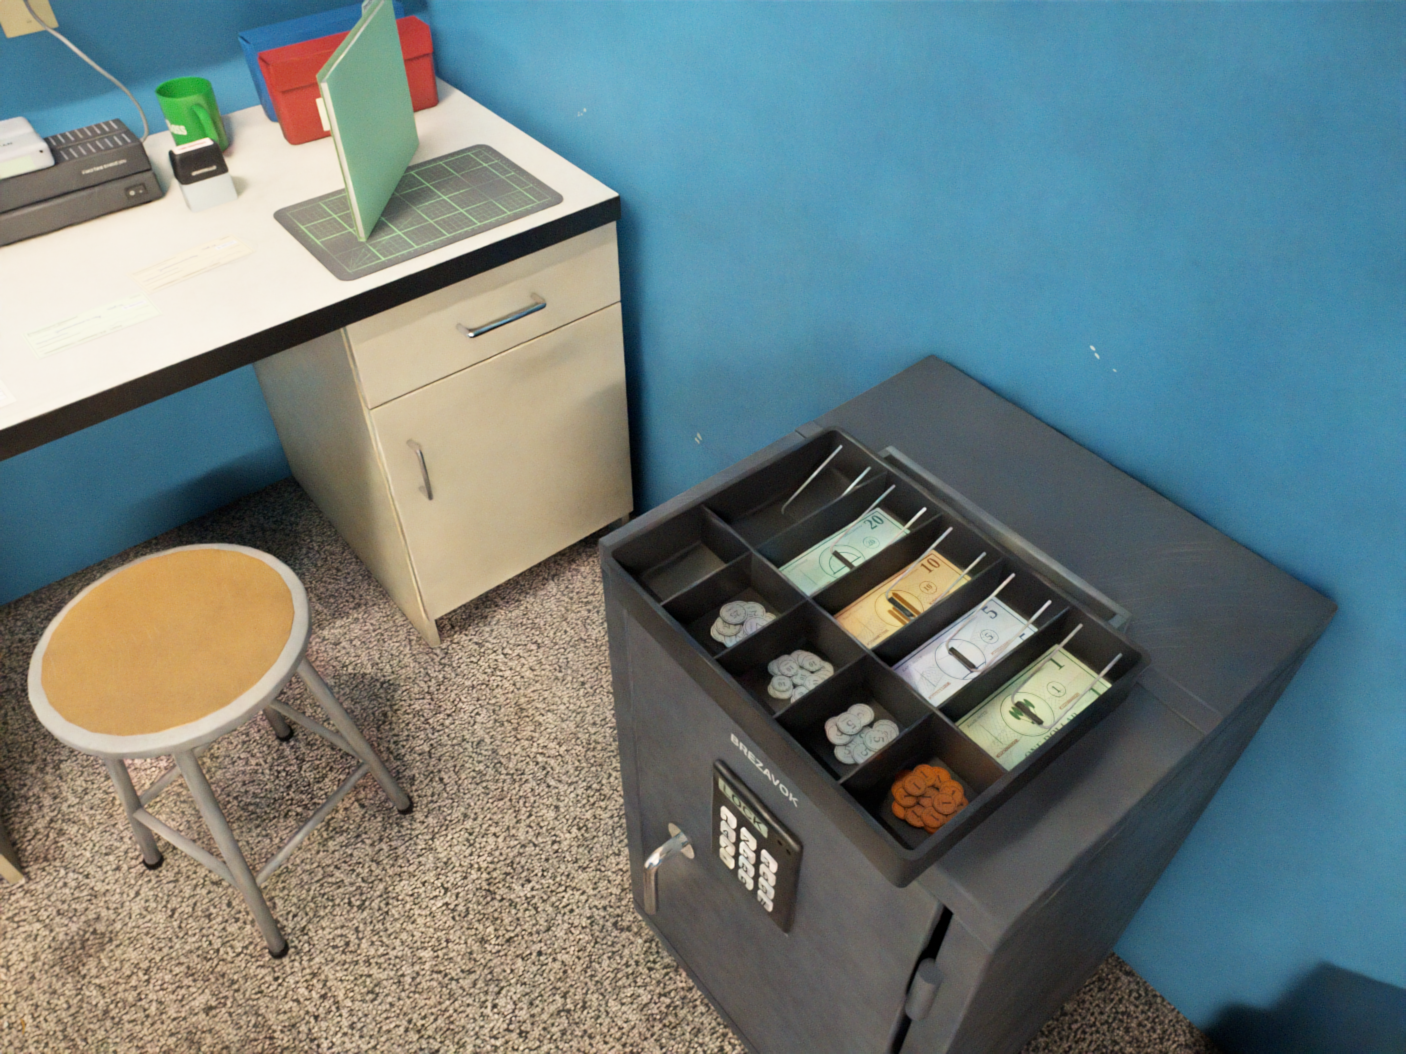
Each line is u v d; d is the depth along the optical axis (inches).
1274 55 32.45
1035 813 32.14
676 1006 58.58
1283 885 48.05
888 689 33.85
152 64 65.04
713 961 54.16
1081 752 33.67
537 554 76.44
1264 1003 52.74
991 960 31.21
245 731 70.95
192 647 51.09
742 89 52.20
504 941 61.07
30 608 78.34
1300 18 31.42
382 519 69.53
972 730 33.84
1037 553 38.17
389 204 60.87
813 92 48.50
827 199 51.02
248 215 60.06
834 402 57.96
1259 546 40.87
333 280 55.41
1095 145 38.56
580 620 77.96
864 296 52.11
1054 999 52.97
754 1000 51.60
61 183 57.51
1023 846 31.37
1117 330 41.46
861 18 44.36
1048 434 44.67
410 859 64.58
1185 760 34.22
